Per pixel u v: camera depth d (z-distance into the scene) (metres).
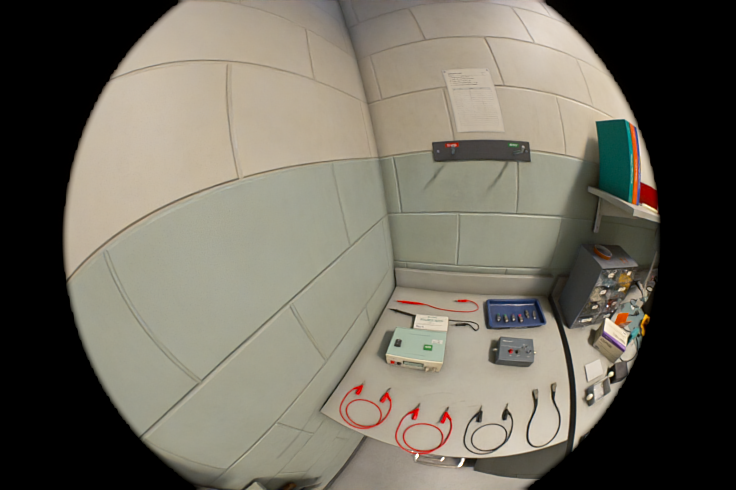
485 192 0.425
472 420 0.177
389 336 0.493
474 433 0.142
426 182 0.508
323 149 0.314
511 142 0.314
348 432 0.412
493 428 0.130
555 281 0.359
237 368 0.156
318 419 0.282
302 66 0.221
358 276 0.452
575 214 0.254
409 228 0.607
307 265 0.294
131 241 0.058
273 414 0.181
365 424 0.241
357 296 0.450
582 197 0.216
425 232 0.583
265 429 0.151
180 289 0.111
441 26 0.203
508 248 0.447
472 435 0.139
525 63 0.144
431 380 0.320
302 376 0.264
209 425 0.070
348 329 0.414
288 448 0.170
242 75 0.132
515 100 0.244
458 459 0.269
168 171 0.092
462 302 0.539
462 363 0.334
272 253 0.231
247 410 0.141
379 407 0.282
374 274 0.539
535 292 0.410
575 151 0.181
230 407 0.119
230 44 0.084
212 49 0.067
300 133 0.257
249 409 0.145
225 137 0.147
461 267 0.566
